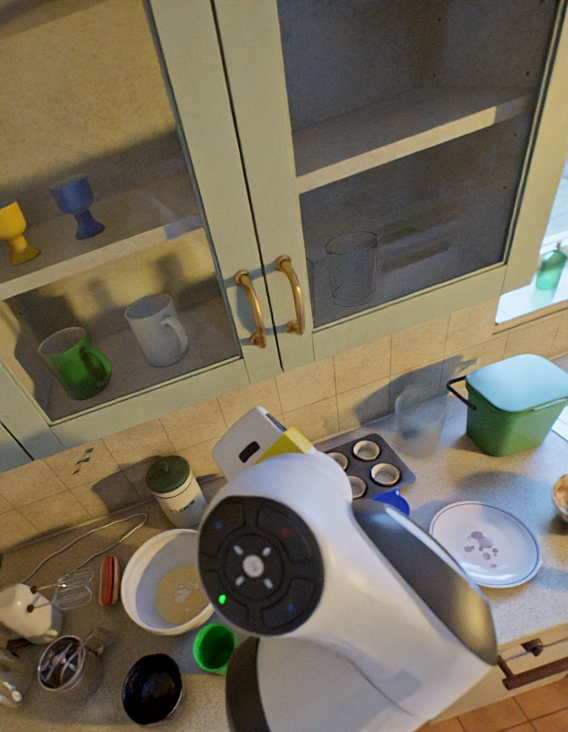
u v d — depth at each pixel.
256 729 0.239
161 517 1.137
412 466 1.046
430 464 1.037
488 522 0.889
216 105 0.390
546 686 1.362
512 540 0.849
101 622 0.962
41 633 0.914
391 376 1.087
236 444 0.359
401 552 0.220
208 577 0.212
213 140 0.407
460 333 1.044
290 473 0.237
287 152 0.429
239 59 0.372
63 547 1.150
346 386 1.074
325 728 0.222
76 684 0.814
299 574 0.191
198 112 0.390
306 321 0.566
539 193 0.521
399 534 0.227
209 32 0.356
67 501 1.117
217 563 0.210
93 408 0.584
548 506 0.887
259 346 0.536
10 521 1.117
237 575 0.205
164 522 1.122
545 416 0.908
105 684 0.861
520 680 0.844
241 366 0.590
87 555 1.109
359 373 1.055
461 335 1.049
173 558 0.987
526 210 0.532
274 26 0.364
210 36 0.358
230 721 0.253
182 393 0.597
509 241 0.561
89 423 0.595
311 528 0.194
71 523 1.178
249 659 0.265
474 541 0.869
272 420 0.351
